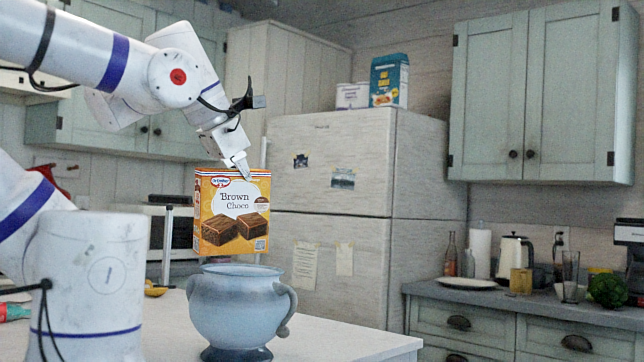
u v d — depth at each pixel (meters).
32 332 0.844
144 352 1.239
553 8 2.451
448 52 3.126
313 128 2.696
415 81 3.248
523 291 2.289
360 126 2.518
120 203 3.096
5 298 1.781
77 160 2.898
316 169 2.666
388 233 2.423
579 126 2.357
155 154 2.909
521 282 2.300
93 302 0.829
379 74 2.769
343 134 2.577
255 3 4.178
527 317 2.153
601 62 2.312
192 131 3.061
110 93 0.952
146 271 2.514
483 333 2.267
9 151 2.677
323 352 1.313
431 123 2.681
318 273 2.616
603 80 2.303
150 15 2.858
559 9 2.435
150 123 2.862
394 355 1.397
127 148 2.769
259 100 1.200
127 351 0.866
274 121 2.868
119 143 2.738
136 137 2.805
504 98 2.571
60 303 0.822
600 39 2.321
